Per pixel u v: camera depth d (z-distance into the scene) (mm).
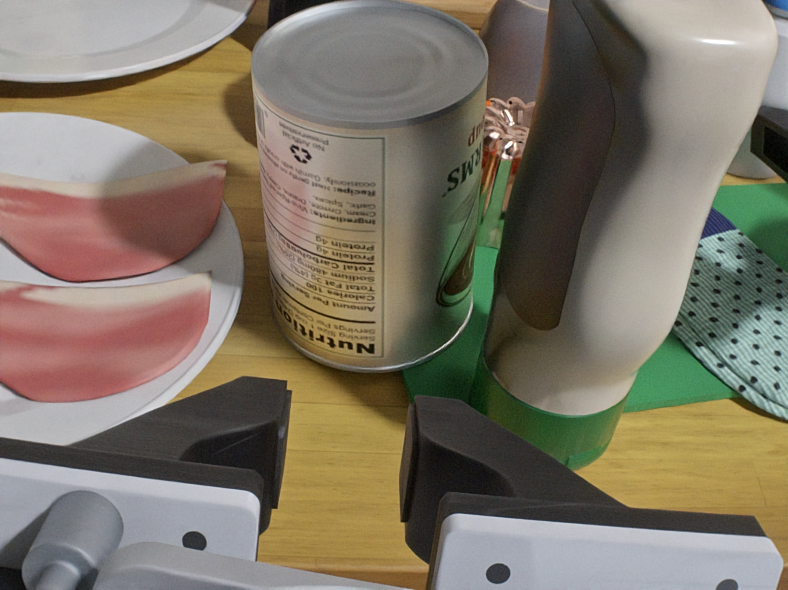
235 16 574
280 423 186
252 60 363
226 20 571
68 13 581
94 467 130
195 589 109
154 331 400
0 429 360
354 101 350
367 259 376
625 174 288
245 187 496
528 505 135
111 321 407
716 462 405
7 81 542
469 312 435
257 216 482
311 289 394
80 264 428
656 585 130
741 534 133
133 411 368
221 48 584
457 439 182
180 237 439
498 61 554
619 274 310
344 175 352
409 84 357
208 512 126
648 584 130
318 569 355
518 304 348
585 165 298
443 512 133
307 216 371
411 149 347
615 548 128
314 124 342
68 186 463
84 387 376
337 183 355
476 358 426
